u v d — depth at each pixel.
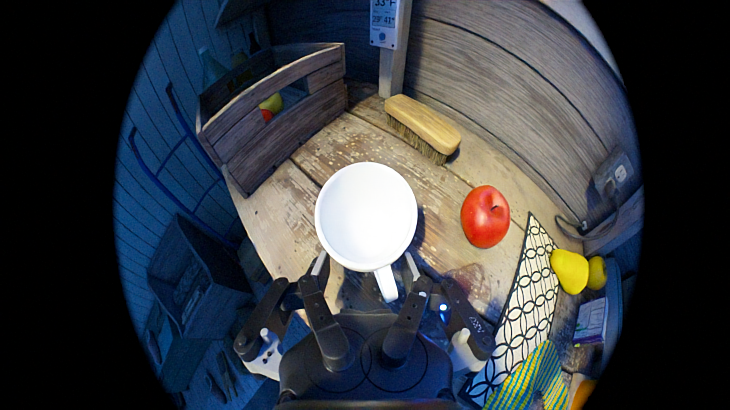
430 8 0.217
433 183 0.247
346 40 0.390
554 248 0.190
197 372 0.395
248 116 0.161
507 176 0.270
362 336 0.066
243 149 0.176
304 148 0.275
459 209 0.227
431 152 0.263
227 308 0.640
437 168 0.263
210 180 0.628
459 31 0.220
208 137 0.119
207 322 0.490
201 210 0.619
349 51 0.415
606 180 0.101
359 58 0.416
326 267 0.131
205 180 0.595
